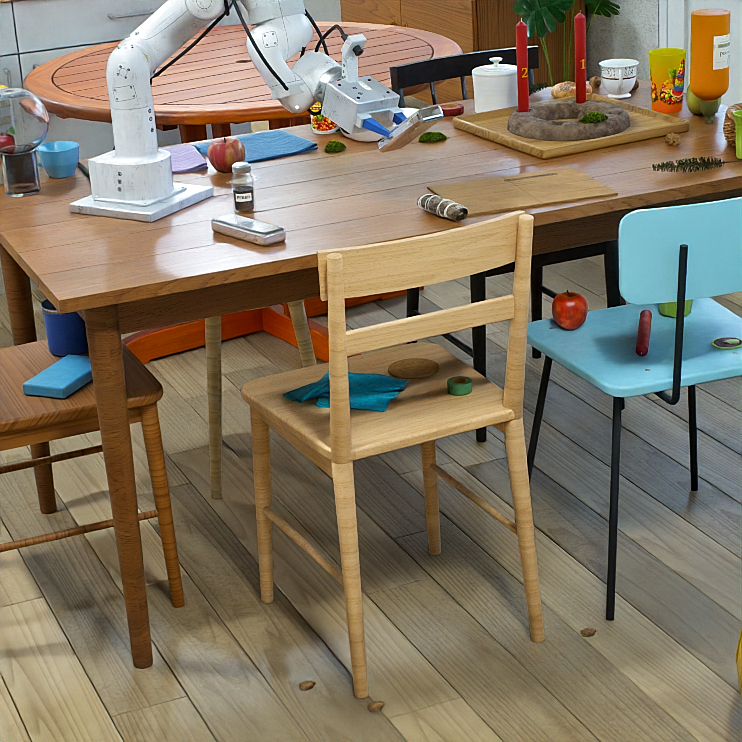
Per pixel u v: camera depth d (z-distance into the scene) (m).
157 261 2.961
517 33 3.622
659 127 3.550
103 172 3.251
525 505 3.077
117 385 2.947
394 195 3.263
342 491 2.911
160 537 3.651
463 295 4.982
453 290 5.028
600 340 3.306
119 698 3.061
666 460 3.857
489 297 4.952
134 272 2.911
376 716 2.960
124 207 3.228
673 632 3.163
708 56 3.557
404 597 3.343
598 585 3.343
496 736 2.883
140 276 2.889
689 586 3.319
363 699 3.012
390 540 3.571
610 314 3.438
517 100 3.833
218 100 4.116
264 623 3.280
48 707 3.047
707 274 2.985
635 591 3.313
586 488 3.747
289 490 3.824
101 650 3.221
